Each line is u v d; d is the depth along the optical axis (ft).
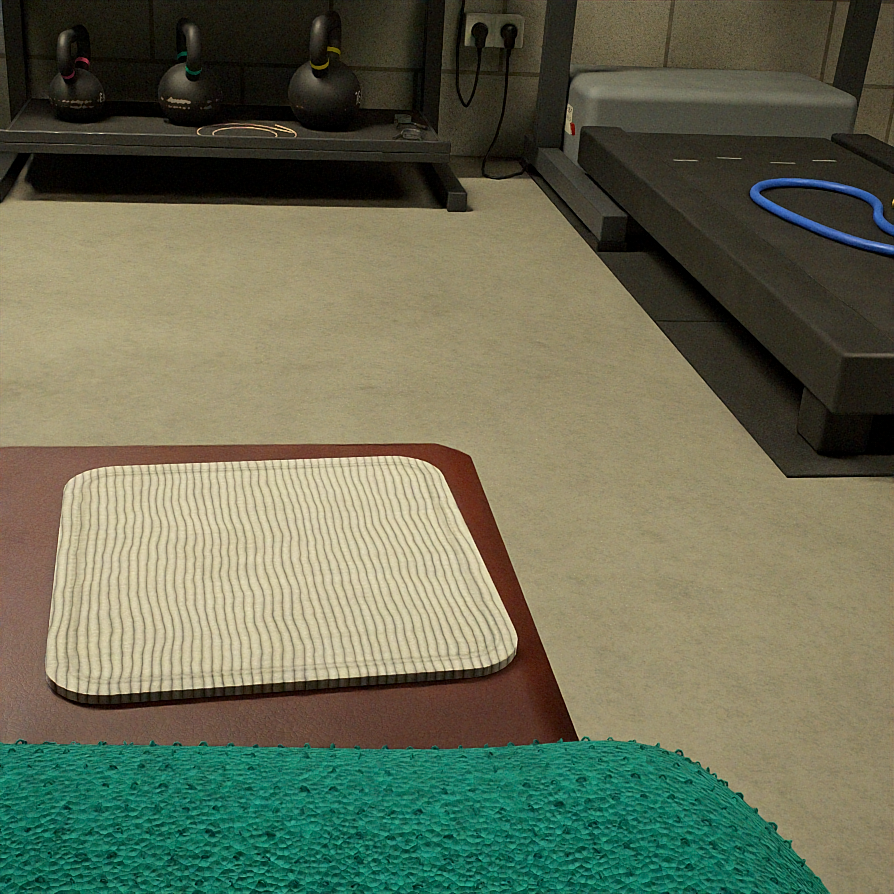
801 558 4.749
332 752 1.155
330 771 1.113
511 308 7.110
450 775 1.116
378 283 7.373
